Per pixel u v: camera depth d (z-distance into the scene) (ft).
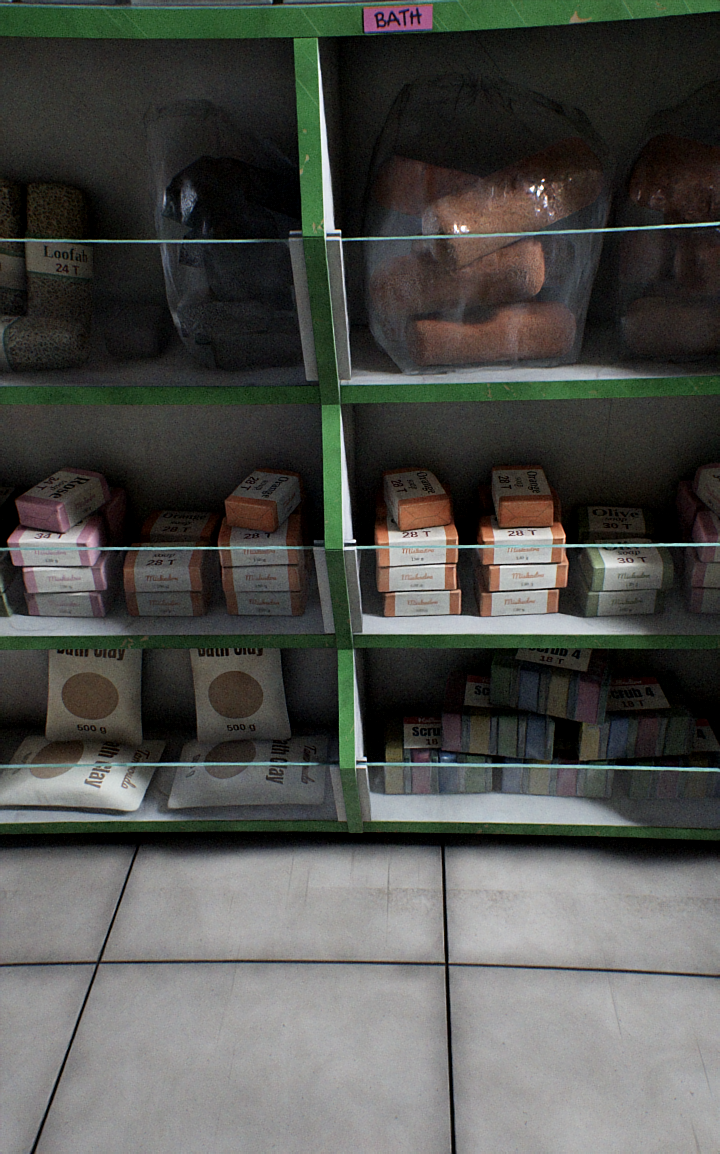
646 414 3.550
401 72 2.996
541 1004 3.443
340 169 3.018
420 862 3.971
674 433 3.586
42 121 3.119
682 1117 3.137
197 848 4.078
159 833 4.157
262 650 4.040
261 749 4.133
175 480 3.778
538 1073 3.247
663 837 3.905
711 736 3.999
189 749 4.263
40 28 2.405
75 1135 3.151
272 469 3.595
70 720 4.165
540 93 3.012
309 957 3.621
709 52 2.949
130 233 3.282
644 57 2.958
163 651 4.243
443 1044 3.332
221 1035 3.387
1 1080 3.311
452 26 2.358
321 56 2.474
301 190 2.478
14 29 2.410
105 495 3.619
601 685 3.635
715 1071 3.253
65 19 2.392
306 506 3.660
